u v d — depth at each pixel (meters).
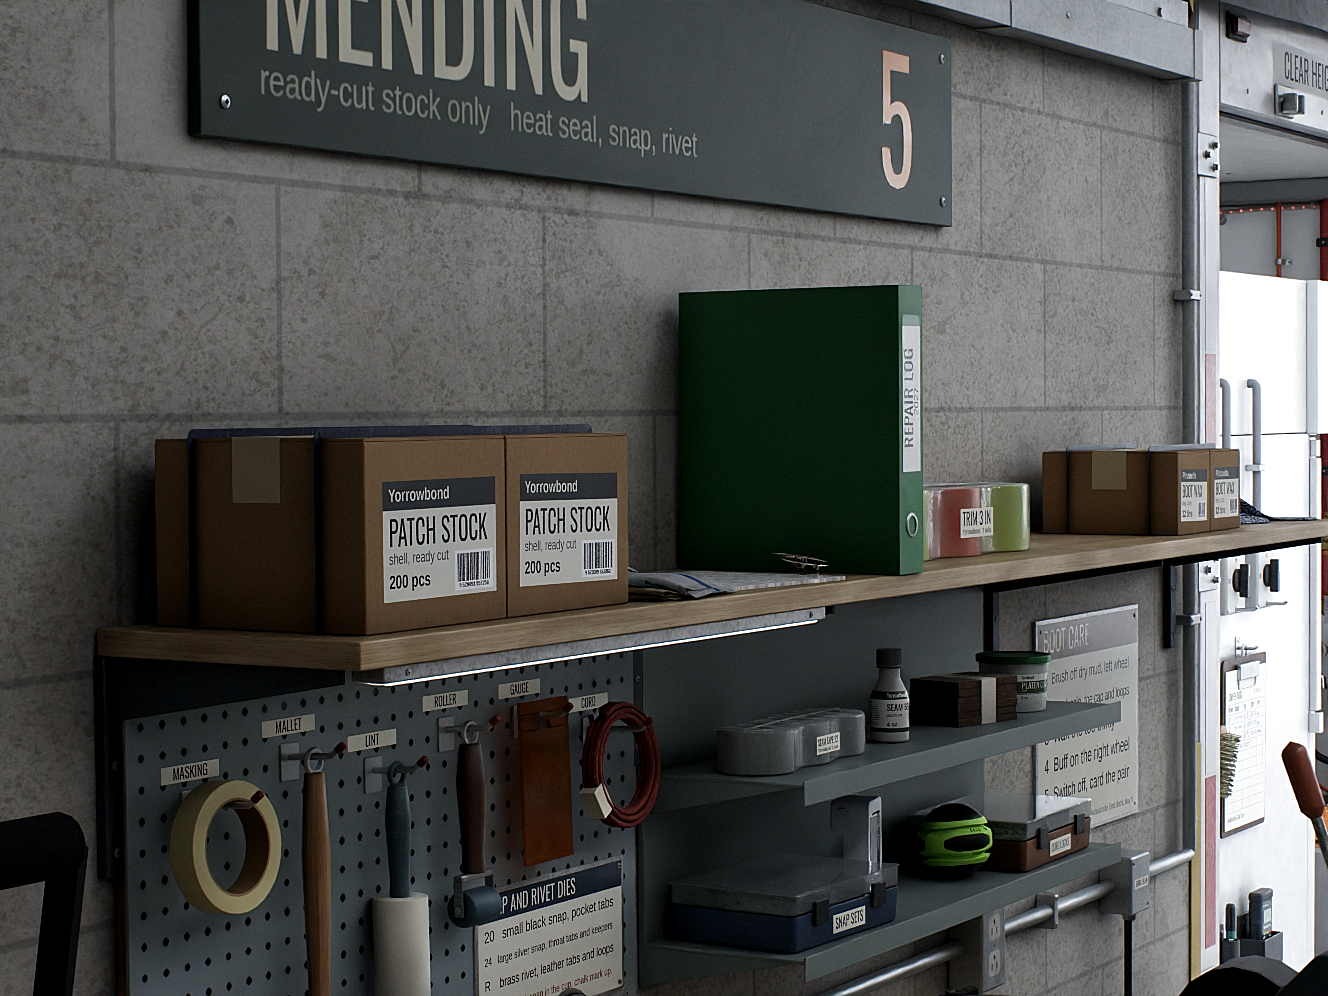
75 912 1.375
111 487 2.143
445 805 2.488
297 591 2.065
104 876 2.129
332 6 2.350
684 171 2.855
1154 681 4.056
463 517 2.140
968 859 3.155
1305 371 5.154
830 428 2.761
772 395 2.798
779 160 3.029
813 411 2.771
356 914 2.377
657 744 2.717
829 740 2.864
